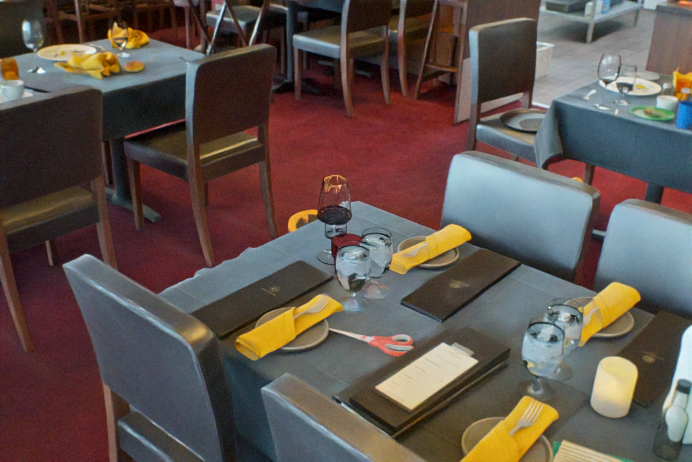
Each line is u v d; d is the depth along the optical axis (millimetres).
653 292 2064
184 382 1586
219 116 3384
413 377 1612
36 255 3626
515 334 1841
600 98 3508
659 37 4784
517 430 1503
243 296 1928
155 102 3572
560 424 1566
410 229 2305
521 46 4054
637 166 3283
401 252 2118
